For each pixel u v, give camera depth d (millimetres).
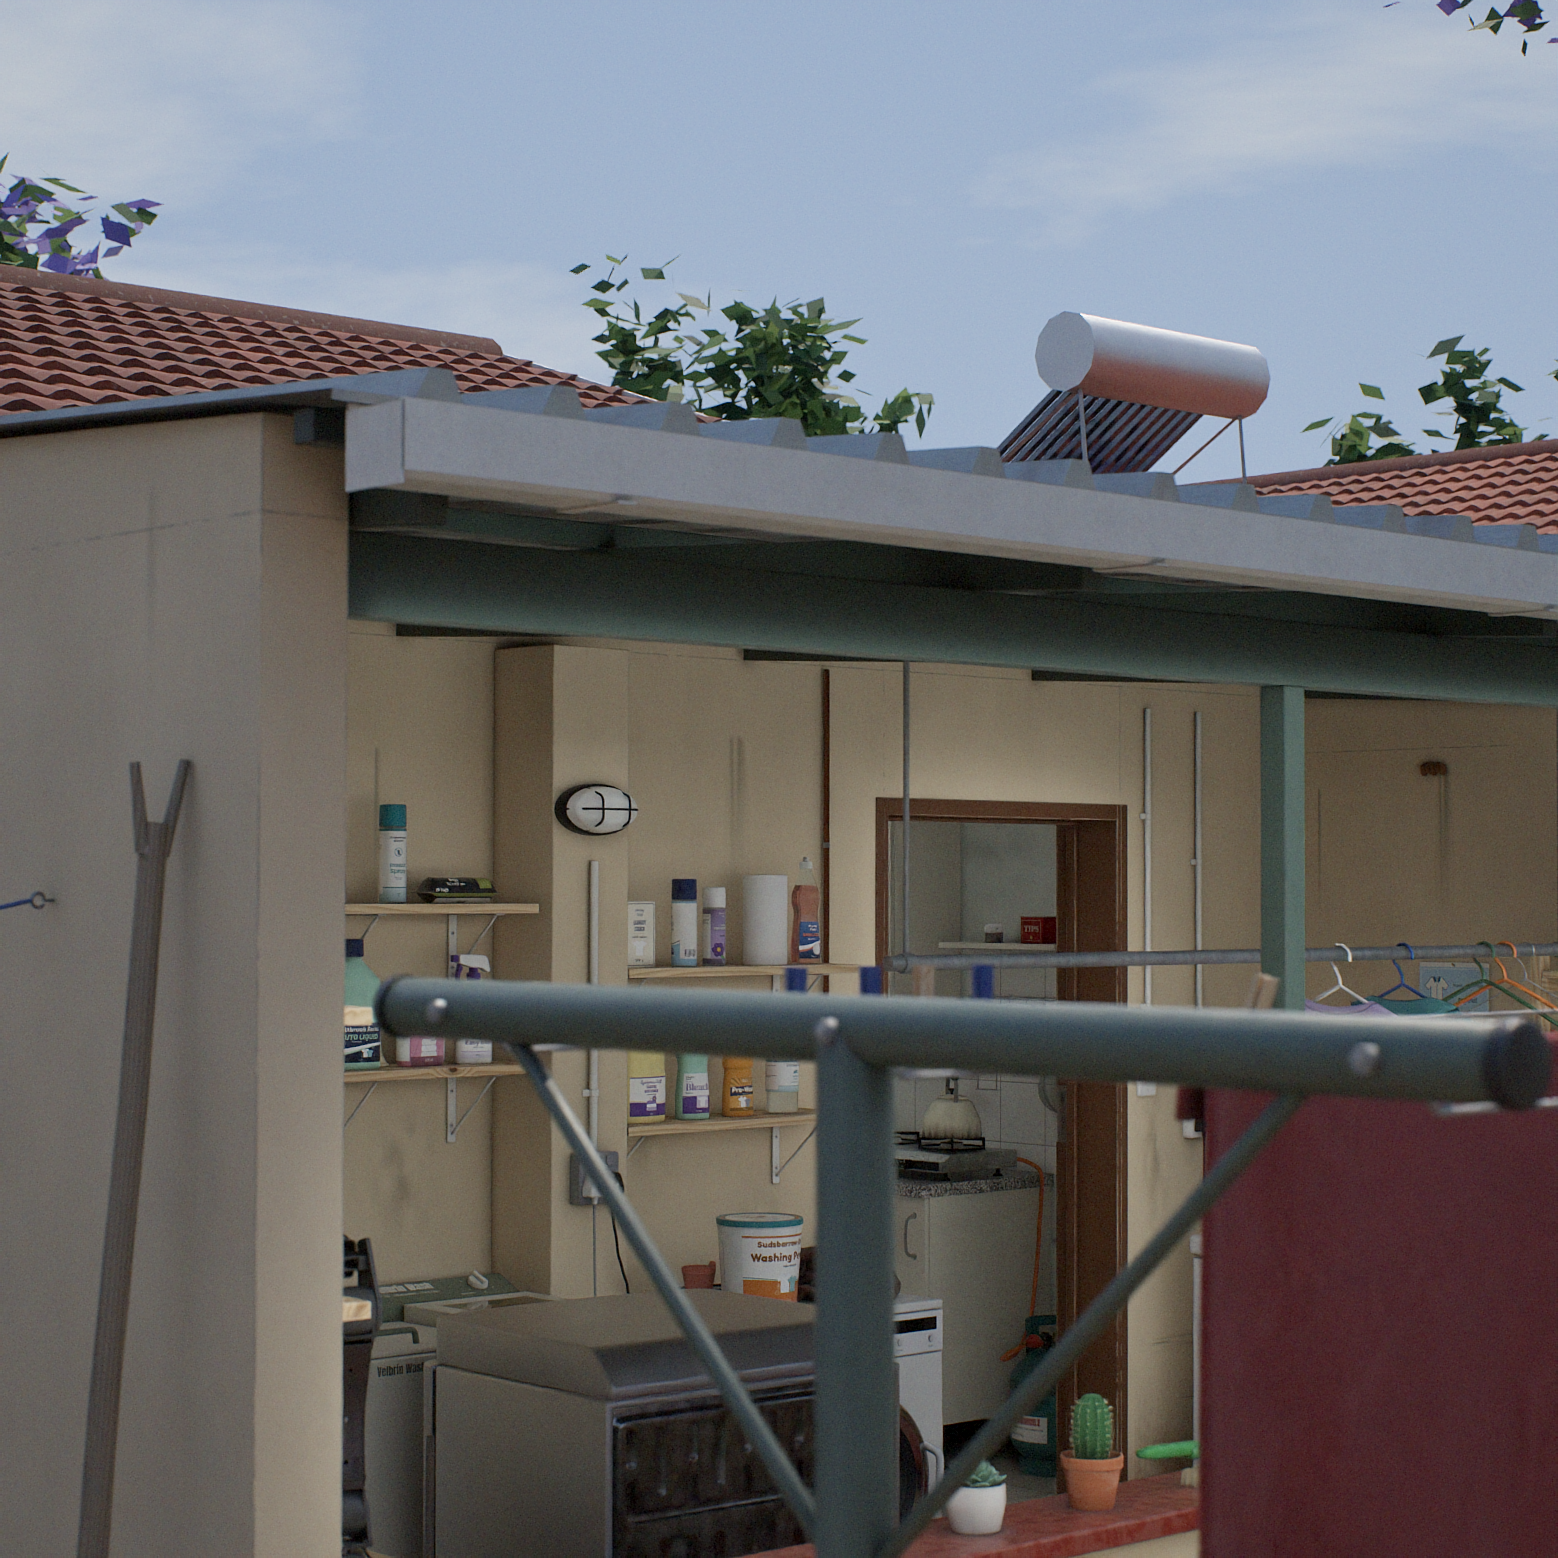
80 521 3650
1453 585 4402
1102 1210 8769
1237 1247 2107
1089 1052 1700
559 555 3731
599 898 7185
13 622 3766
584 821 7080
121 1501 3523
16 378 8614
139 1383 3500
